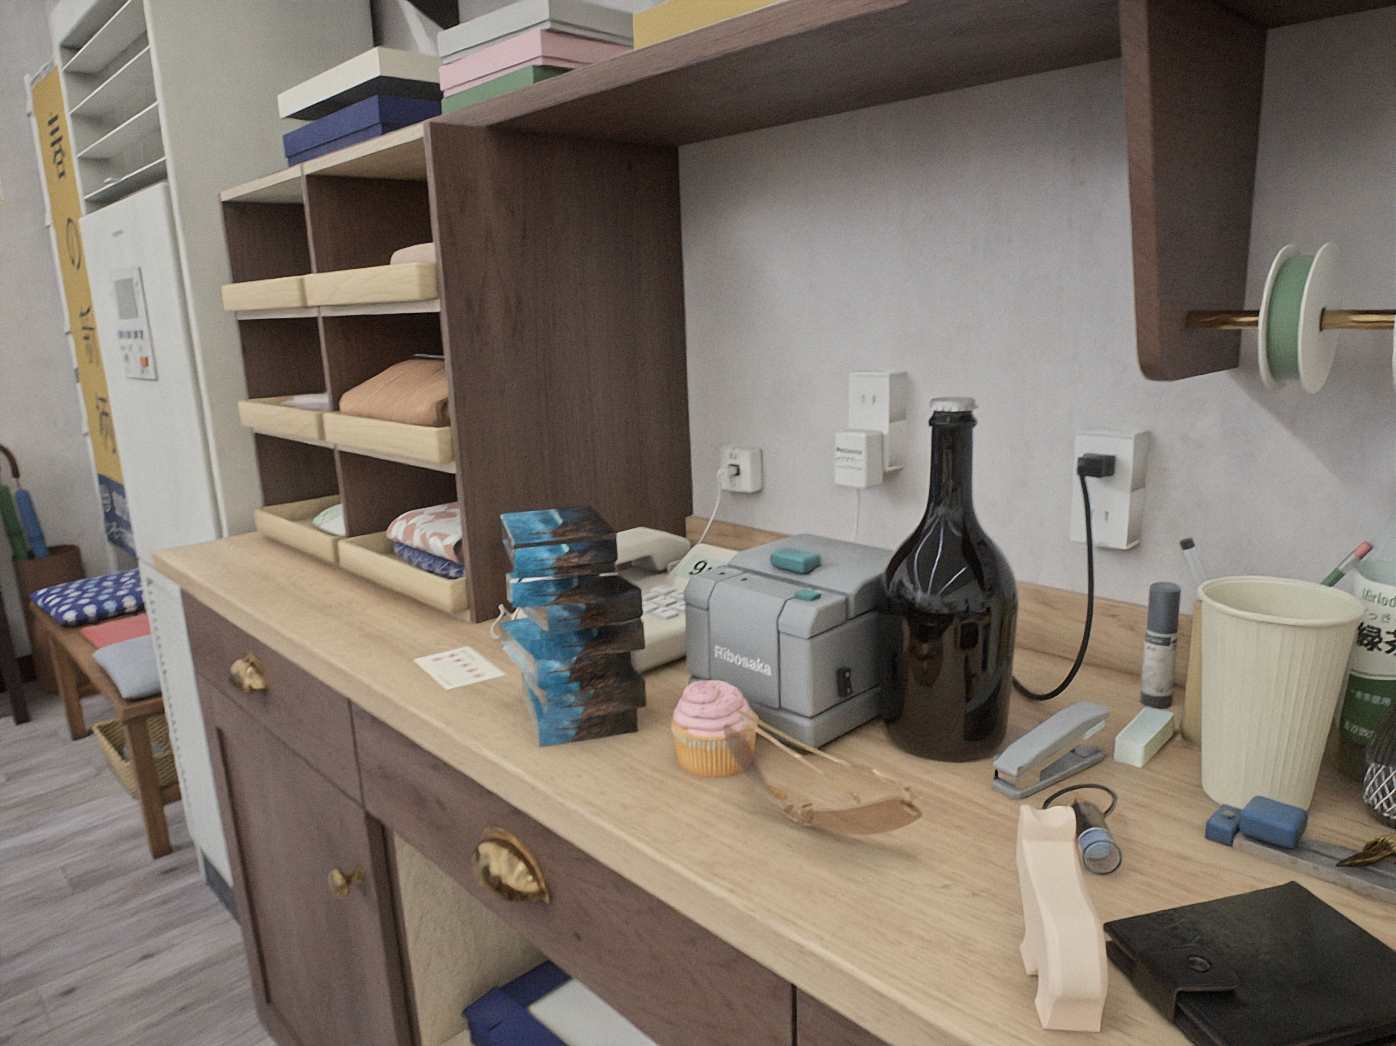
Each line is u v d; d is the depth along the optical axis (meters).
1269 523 0.713
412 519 1.161
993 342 0.850
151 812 2.162
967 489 0.646
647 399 1.109
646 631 0.847
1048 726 0.637
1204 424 0.733
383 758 0.922
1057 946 0.410
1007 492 0.869
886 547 0.981
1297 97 0.647
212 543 1.391
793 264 0.999
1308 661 0.540
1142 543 0.787
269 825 1.299
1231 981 0.413
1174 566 0.771
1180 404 0.744
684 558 1.007
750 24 0.658
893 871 0.542
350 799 1.016
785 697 0.683
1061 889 0.437
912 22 0.611
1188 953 0.432
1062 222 0.784
